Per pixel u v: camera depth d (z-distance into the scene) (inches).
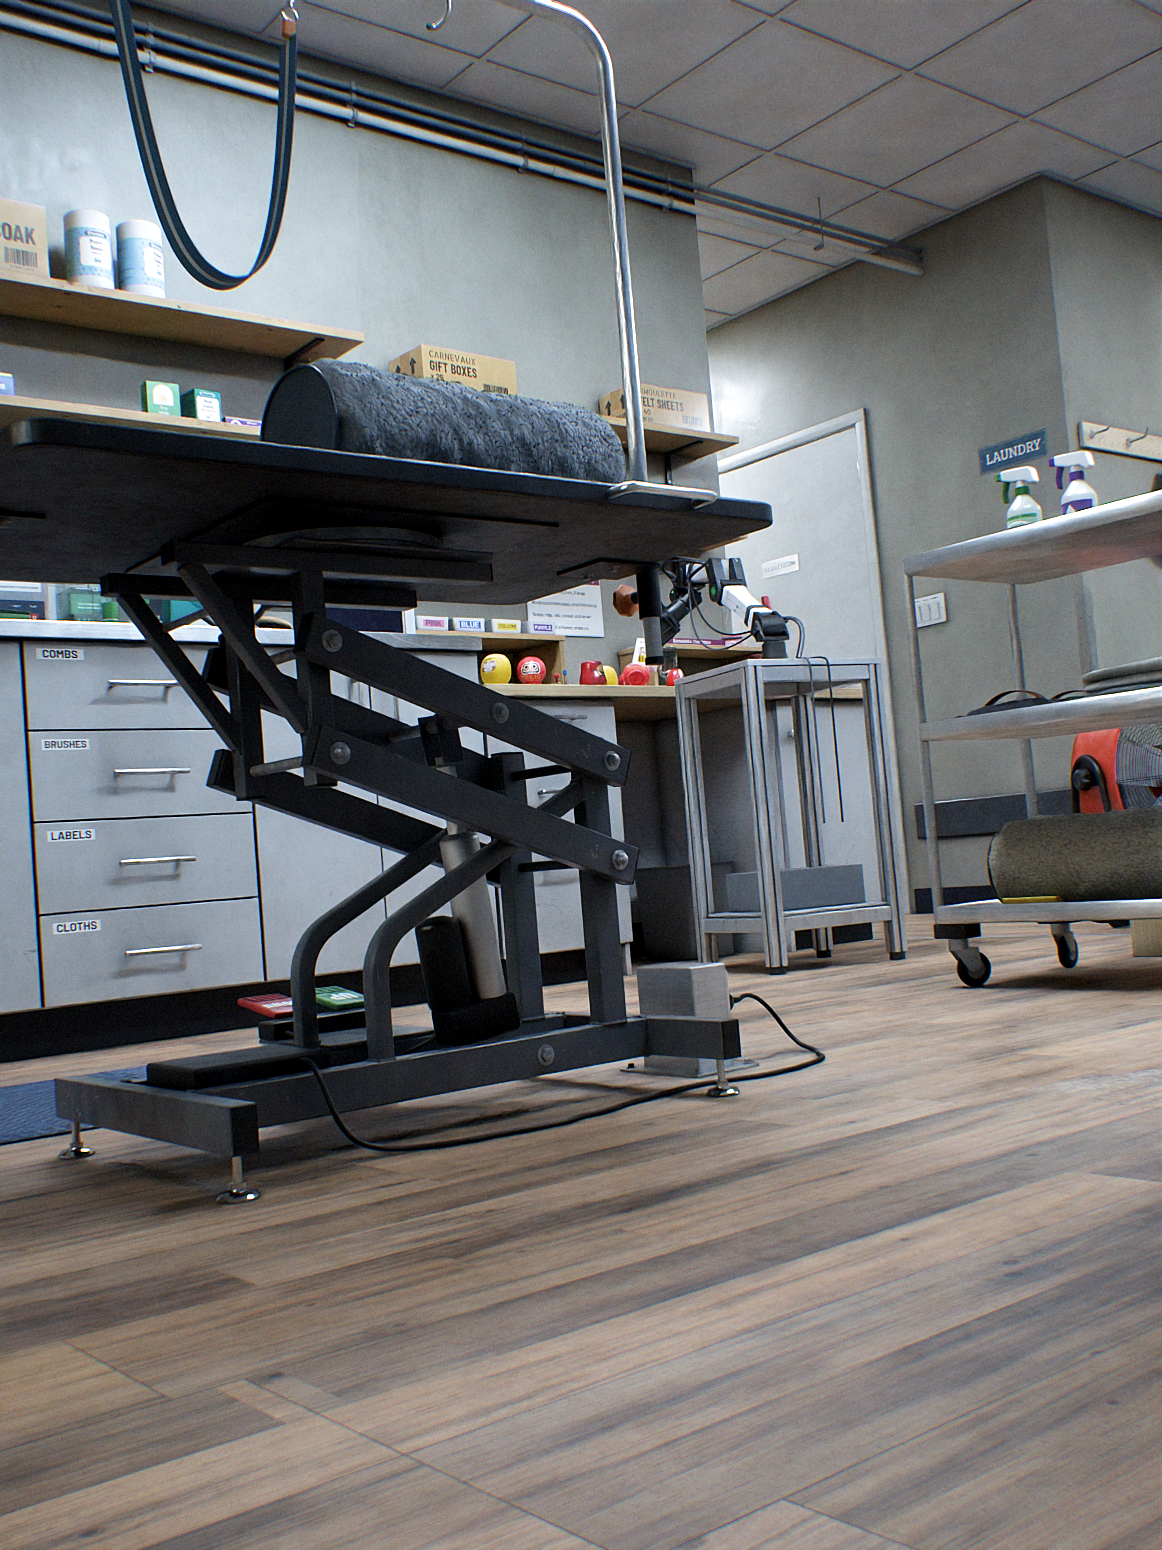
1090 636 218.13
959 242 233.33
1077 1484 28.21
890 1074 79.16
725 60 183.19
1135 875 112.16
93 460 57.96
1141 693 106.34
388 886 79.87
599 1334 39.48
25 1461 33.72
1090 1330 36.71
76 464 58.31
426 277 181.28
